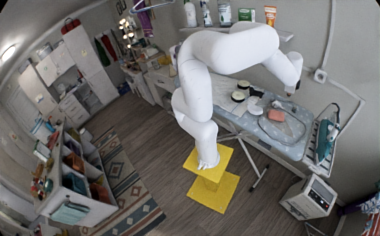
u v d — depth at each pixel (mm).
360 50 172
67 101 2021
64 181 776
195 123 457
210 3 710
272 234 766
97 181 1344
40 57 1220
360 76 242
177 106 422
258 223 890
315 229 588
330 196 478
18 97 1101
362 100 275
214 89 864
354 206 340
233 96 733
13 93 918
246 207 1034
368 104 242
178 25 1113
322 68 445
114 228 1021
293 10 375
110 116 2535
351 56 245
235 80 895
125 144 1897
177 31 1190
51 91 1724
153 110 2328
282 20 470
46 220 890
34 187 451
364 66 190
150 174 1485
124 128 2161
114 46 2580
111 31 2290
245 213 995
